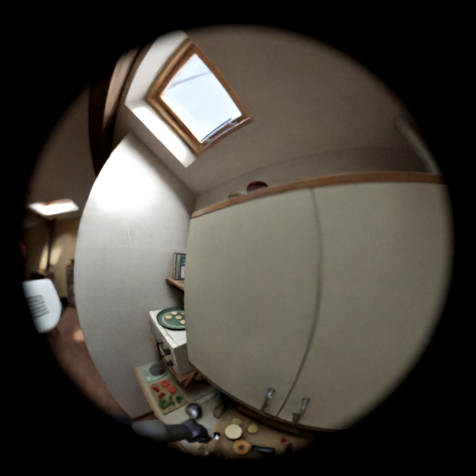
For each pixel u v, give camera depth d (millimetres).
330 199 162
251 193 272
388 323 55
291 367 132
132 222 589
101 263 393
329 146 382
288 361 141
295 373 121
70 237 1049
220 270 287
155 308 664
